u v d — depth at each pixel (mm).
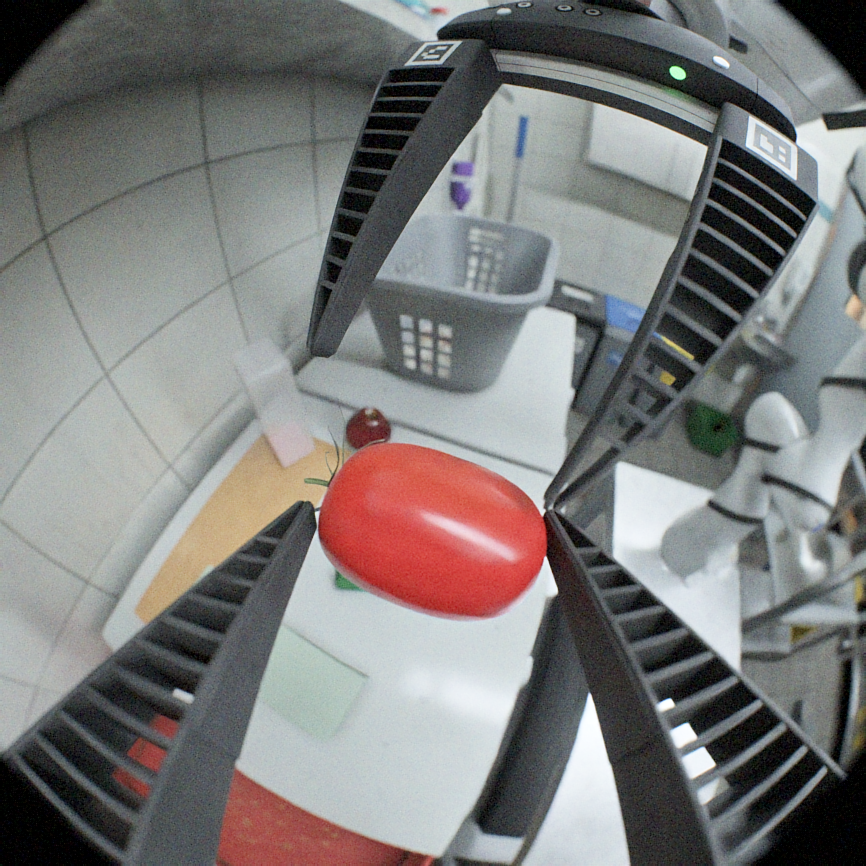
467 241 810
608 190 1315
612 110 832
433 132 86
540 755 585
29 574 172
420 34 173
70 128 90
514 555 80
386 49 251
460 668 333
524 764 569
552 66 67
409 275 1026
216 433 528
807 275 894
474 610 80
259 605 60
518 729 695
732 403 1762
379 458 93
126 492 353
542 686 738
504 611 84
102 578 305
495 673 329
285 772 215
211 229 367
